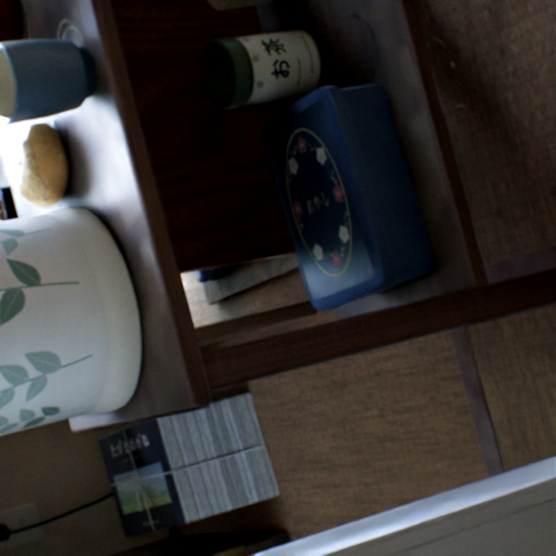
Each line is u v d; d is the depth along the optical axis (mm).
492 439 1639
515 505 986
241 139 1666
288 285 1942
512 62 1496
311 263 1472
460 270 1384
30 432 2311
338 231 1421
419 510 1110
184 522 1990
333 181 1412
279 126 1474
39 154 1299
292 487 2033
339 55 1482
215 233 1603
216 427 2041
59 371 1219
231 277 2040
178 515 1998
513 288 1386
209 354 1226
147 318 1240
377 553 929
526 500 991
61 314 1212
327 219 1433
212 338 1816
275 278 1952
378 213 1387
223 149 1643
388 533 938
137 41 1594
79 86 1220
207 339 1812
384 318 1312
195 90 1636
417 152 1405
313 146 1429
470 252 1372
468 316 1356
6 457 2286
